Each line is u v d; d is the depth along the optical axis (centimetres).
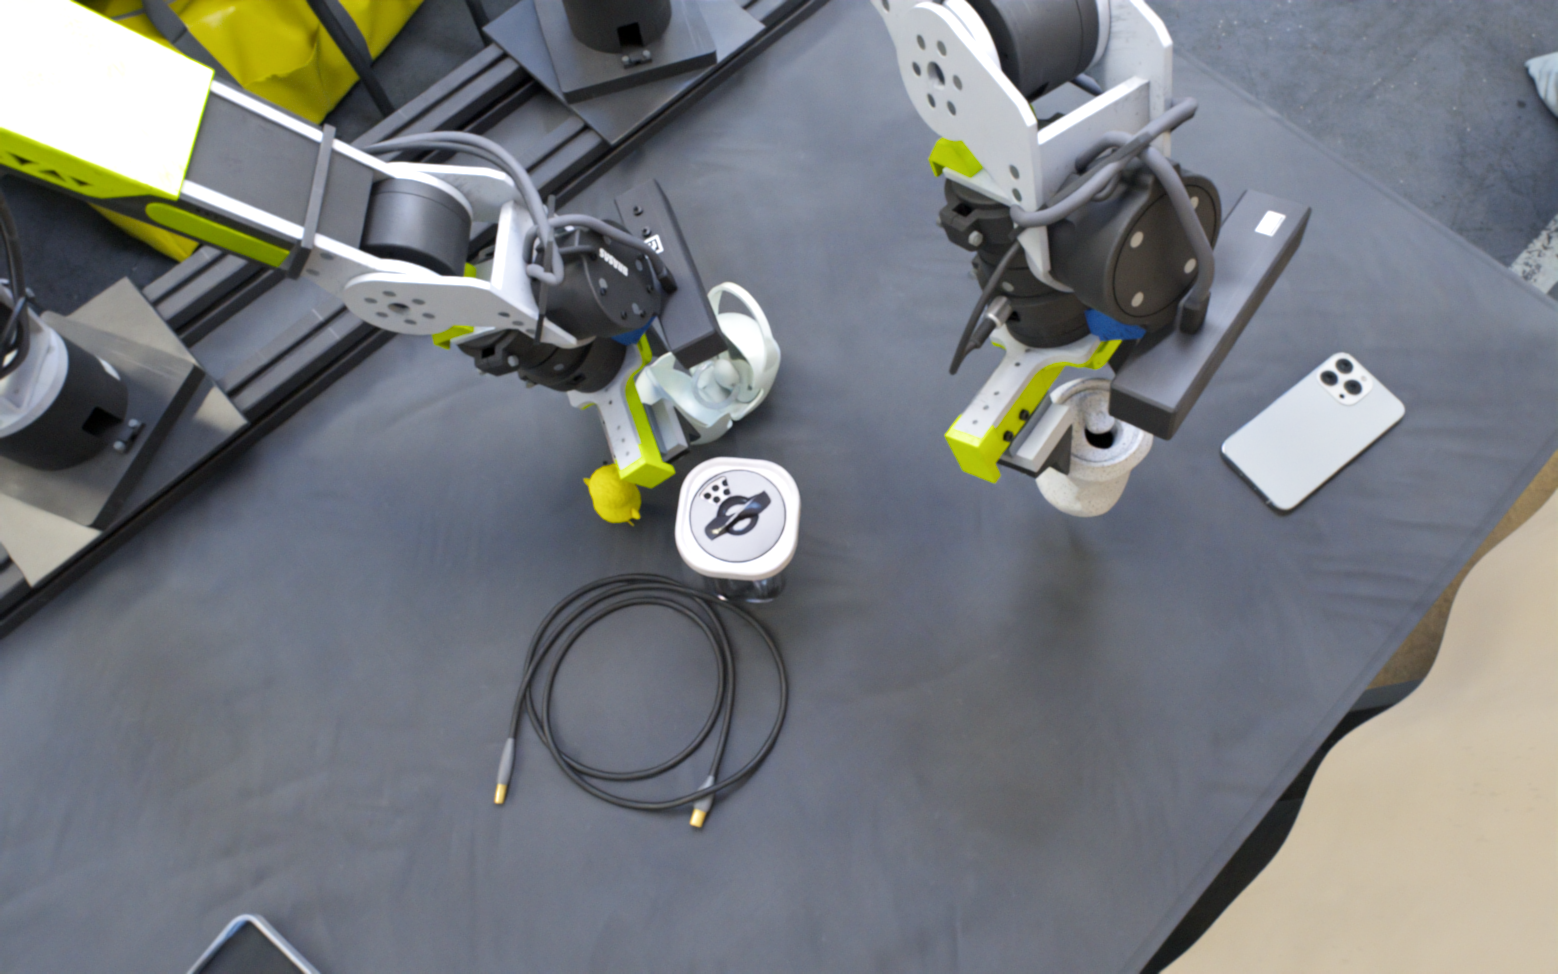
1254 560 68.3
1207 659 65.8
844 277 77.4
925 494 70.6
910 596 67.8
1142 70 35.2
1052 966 59.3
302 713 65.8
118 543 69.8
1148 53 34.5
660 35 78.9
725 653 66.2
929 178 80.7
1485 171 169.6
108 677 66.9
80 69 36.1
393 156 77.8
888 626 67.1
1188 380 37.1
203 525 70.9
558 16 80.0
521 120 83.8
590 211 80.2
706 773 63.8
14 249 53.3
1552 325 74.5
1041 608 67.3
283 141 41.7
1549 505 68.3
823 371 74.4
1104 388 53.3
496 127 83.6
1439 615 119.6
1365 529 68.9
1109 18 35.1
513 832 62.7
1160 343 38.3
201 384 69.9
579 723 65.1
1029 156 33.5
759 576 56.1
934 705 65.1
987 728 64.5
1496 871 42.1
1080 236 34.9
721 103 84.1
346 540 70.2
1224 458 70.7
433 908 61.2
